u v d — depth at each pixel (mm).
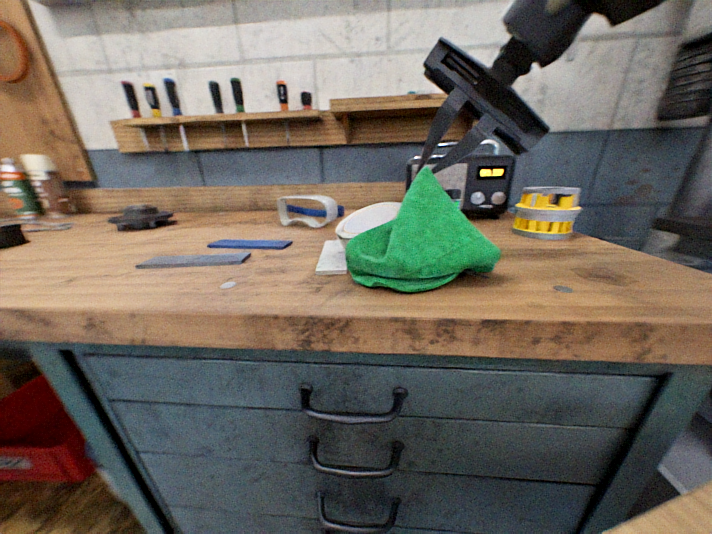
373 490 403
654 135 735
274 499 437
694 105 618
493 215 631
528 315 217
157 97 758
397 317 222
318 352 294
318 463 334
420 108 662
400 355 286
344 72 740
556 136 755
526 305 233
